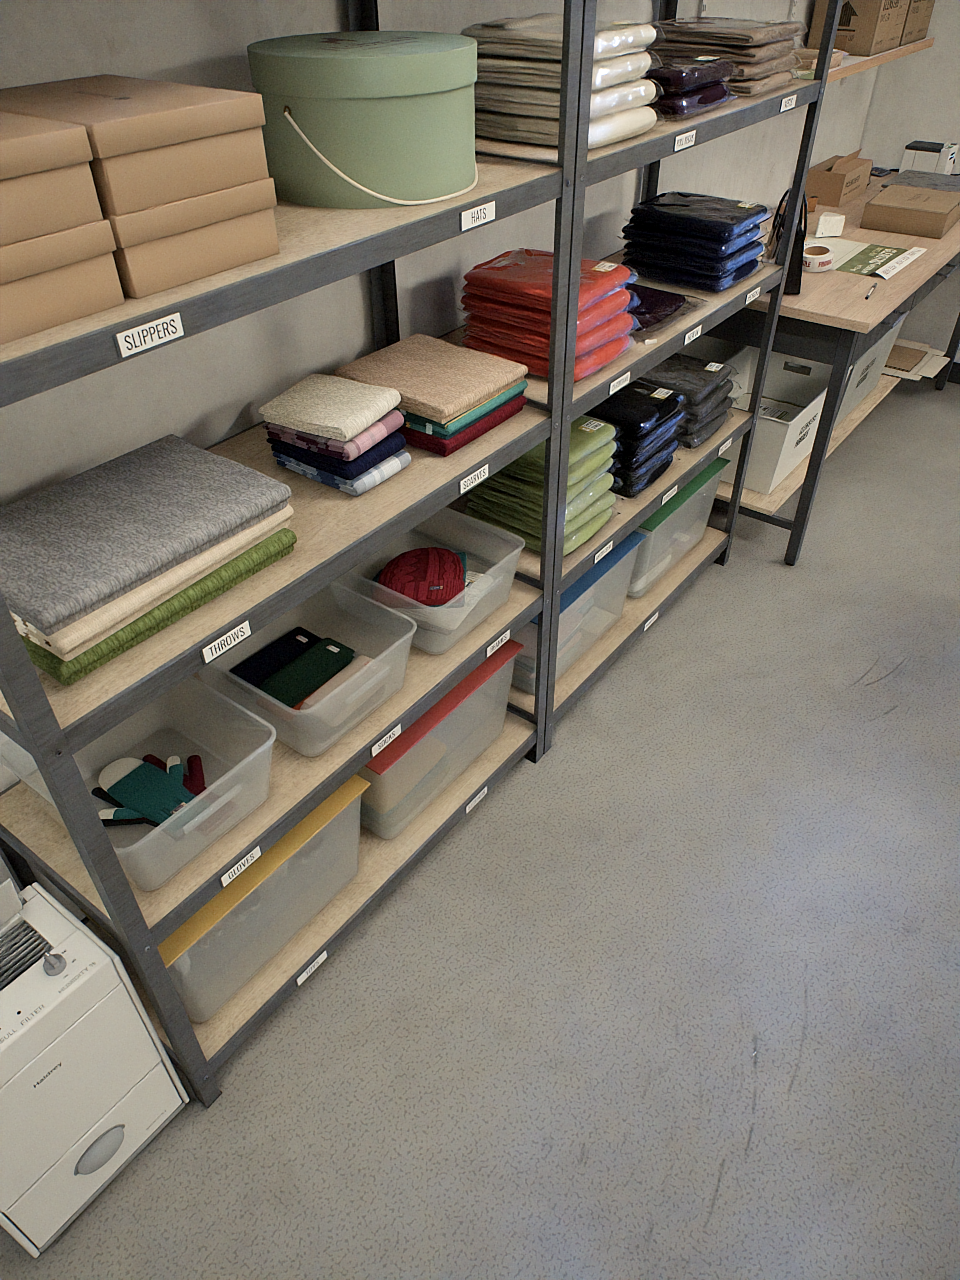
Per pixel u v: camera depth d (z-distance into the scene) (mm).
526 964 2001
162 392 1633
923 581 3110
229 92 1076
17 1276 1554
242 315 1106
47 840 1569
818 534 3350
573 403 1867
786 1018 1897
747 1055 1837
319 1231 1601
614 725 2582
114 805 1620
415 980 1974
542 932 2063
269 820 1597
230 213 1091
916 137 3964
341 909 1978
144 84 1135
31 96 1071
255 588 1370
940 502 3518
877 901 2116
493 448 1716
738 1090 1783
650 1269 1550
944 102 3838
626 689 2700
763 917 2086
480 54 1675
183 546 1246
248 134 1073
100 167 958
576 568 2195
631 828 2292
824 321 2635
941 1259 1557
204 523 1277
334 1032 1885
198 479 1371
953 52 3732
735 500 3067
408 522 1556
